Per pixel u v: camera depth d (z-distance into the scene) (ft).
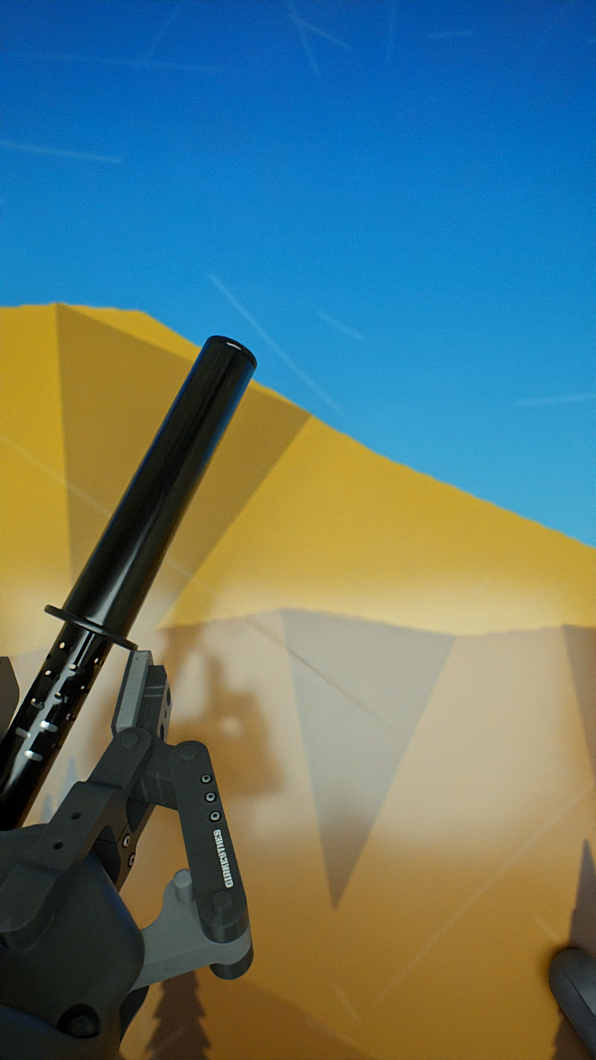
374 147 1.441
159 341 1.371
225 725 1.274
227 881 0.629
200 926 0.624
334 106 1.451
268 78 1.456
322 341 1.381
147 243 1.399
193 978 1.214
